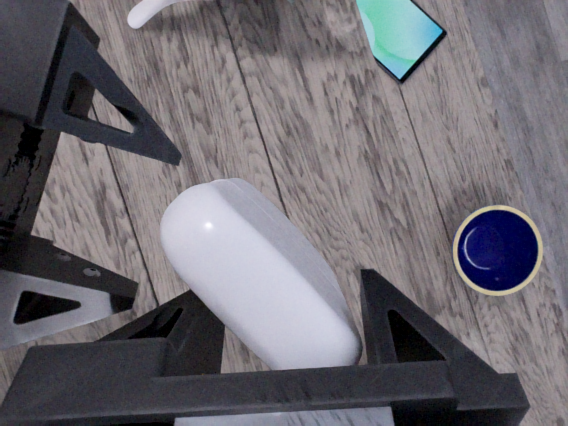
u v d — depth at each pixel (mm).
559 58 1222
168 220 116
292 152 466
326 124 466
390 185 469
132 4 461
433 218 767
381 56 752
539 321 773
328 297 127
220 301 112
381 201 469
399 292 124
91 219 465
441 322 472
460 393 99
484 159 766
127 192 465
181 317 112
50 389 84
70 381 85
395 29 752
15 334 138
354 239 469
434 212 767
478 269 751
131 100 126
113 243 465
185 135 465
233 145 466
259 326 112
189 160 465
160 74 463
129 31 462
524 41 1220
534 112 1223
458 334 472
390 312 121
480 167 766
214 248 109
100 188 464
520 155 1225
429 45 753
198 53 463
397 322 122
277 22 464
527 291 771
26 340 139
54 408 81
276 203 467
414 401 76
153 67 463
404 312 118
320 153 467
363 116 467
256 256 111
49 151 163
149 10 435
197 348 110
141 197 465
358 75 466
